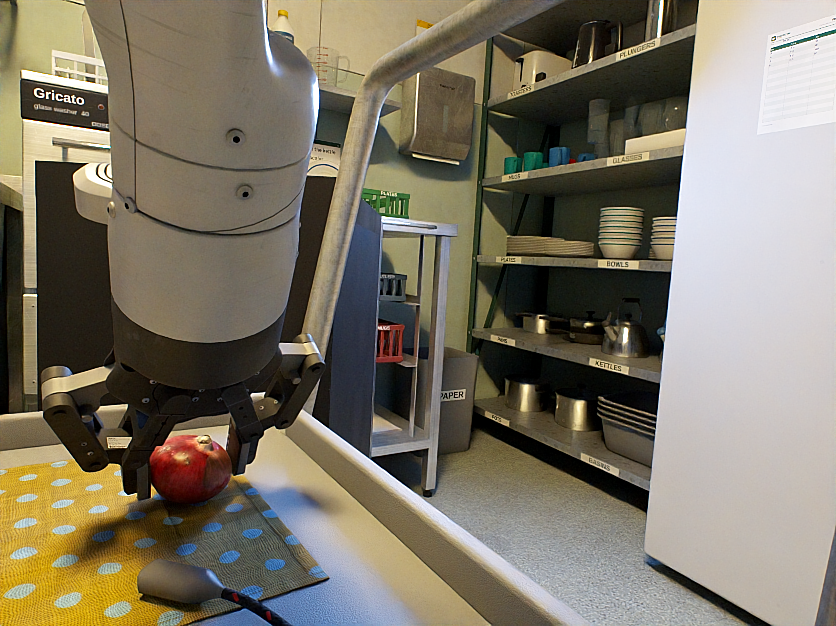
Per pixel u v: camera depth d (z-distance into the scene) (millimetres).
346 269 748
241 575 256
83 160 1221
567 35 2348
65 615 222
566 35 2349
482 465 2066
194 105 157
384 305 2270
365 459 349
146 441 270
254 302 215
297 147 186
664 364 1354
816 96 1067
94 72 1334
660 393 1365
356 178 465
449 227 1656
